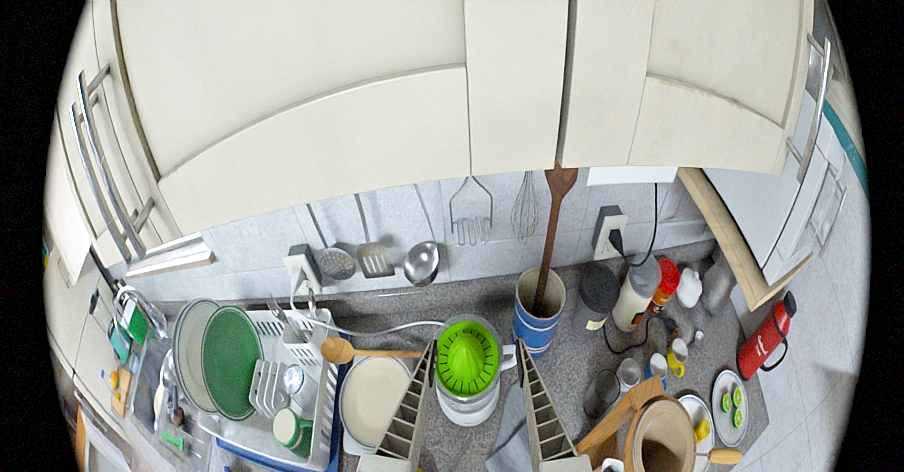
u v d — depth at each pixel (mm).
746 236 284
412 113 144
